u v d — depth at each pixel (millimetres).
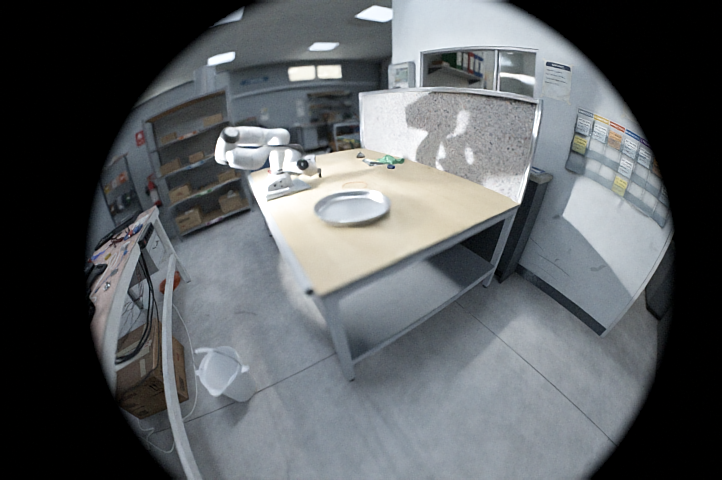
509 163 1138
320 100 5497
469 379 1104
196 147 2081
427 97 1375
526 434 807
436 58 1909
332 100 5697
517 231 1396
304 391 1059
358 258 752
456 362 1193
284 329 1370
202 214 2496
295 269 715
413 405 1012
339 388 1085
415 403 1020
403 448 840
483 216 1009
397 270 800
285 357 1213
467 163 1397
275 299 1572
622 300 967
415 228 905
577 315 1350
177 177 2108
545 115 1017
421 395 1053
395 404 1019
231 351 960
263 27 1774
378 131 2022
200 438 735
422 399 1035
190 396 914
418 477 723
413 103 1509
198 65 2193
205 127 1770
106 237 908
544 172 1178
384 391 1076
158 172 1865
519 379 1063
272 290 1643
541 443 744
